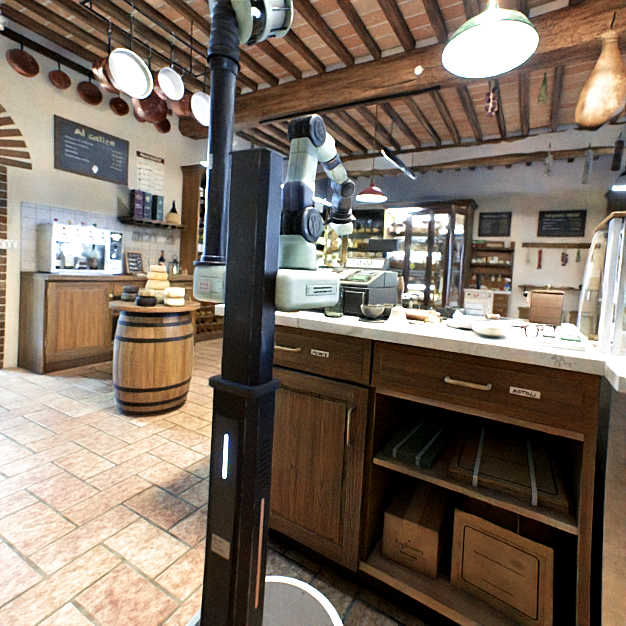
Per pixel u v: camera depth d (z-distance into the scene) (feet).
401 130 16.076
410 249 20.921
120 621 3.592
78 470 5.930
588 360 2.727
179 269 15.788
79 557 4.295
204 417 8.149
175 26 10.195
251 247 2.150
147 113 8.509
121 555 4.323
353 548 3.804
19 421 7.568
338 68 11.492
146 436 7.126
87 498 5.279
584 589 2.910
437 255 20.679
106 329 11.807
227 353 2.250
